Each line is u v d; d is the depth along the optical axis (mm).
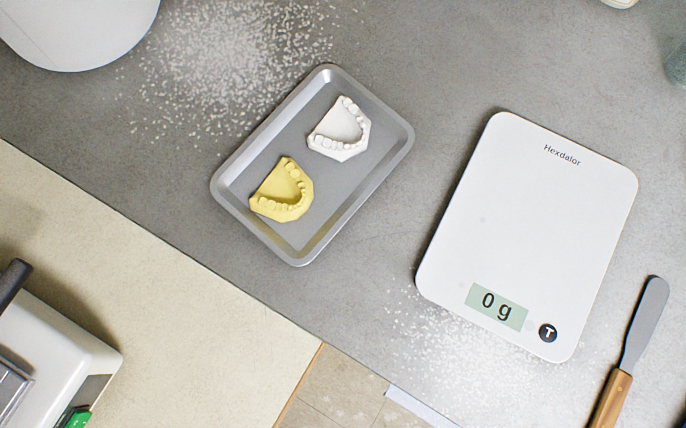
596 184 629
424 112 666
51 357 584
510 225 617
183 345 700
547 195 625
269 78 675
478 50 686
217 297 714
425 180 647
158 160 650
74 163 649
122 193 641
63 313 708
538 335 590
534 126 644
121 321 706
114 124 660
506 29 693
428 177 648
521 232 615
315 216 634
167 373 692
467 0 701
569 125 664
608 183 629
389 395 627
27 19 572
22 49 636
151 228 632
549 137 641
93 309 710
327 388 1457
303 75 676
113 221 736
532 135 641
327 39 688
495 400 592
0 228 733
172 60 680
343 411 1444
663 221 638
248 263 624
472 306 596
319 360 1473
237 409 683
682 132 663
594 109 669
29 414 572
